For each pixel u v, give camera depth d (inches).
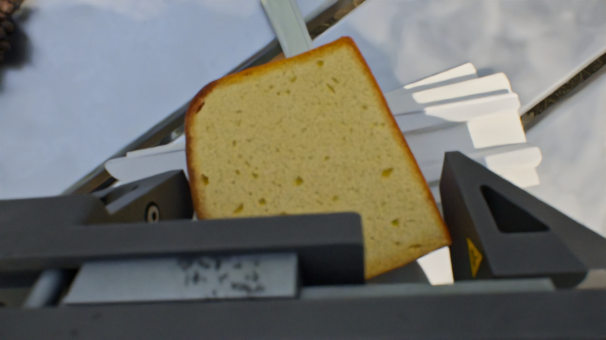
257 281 2.54
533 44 6.28
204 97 5.06
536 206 3.86
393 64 6.24
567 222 3.66
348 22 6.26
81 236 2.88
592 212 6.14
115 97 6.16
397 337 2.07
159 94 6.17
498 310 2.12
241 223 2.80
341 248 2.62
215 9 6.25
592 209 6.15
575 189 6.16
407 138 5.82
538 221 3.75
